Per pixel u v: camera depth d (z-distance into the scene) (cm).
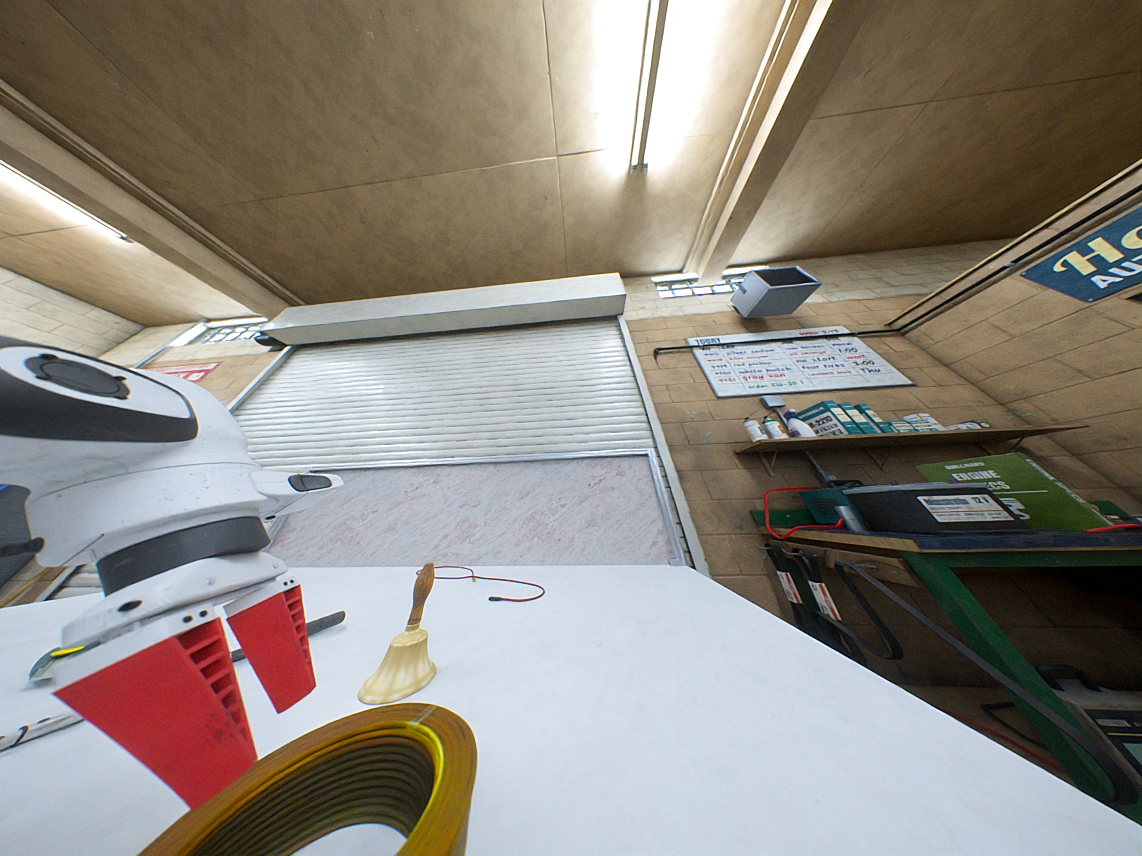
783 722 22.1
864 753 19.2
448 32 124.0
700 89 142.9
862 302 194.8
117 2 114.7
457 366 194.2
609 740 20.9
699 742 20.4
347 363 213.0
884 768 18.0
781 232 218.6
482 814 15.9
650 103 144.6
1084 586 83.6
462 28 123.1
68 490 13.6
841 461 123.8
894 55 133.8
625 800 16.5
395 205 192.1
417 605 32.9
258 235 209.6
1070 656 79.9
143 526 14.1
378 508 112.9
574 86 140.8
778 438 111.3
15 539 133.2
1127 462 103.3
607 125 155.3
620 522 97.4
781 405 142.5
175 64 130.6
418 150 163.6
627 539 93.6
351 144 160.2
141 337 288.8
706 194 190.7
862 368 155.1
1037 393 122.0
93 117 146.7
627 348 178.6
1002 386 131.8
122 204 173.4
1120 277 100.9
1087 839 14.0
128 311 280.5
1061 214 111.0
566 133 158.1
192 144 158.3
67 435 11.9
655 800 16.4
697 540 102.8
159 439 15.2
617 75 137.6
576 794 16.9
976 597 90.1
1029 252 118.0
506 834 14.9
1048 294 116.6
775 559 94.3
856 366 156.5
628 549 91.6
